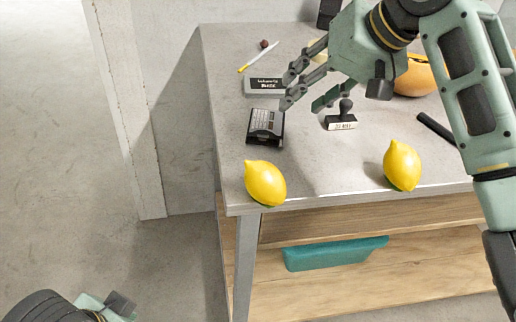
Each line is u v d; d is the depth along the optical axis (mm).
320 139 685
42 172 1761
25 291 1337
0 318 1268
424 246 1349
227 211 566
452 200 722
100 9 953
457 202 731
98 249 1479
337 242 1150
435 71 381
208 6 1008
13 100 2155
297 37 992
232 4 1015
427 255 1321
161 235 1544
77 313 383
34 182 1713
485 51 342
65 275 1391
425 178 626
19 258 1430
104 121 2066
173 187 1498
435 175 633
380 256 1307
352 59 451
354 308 1162
